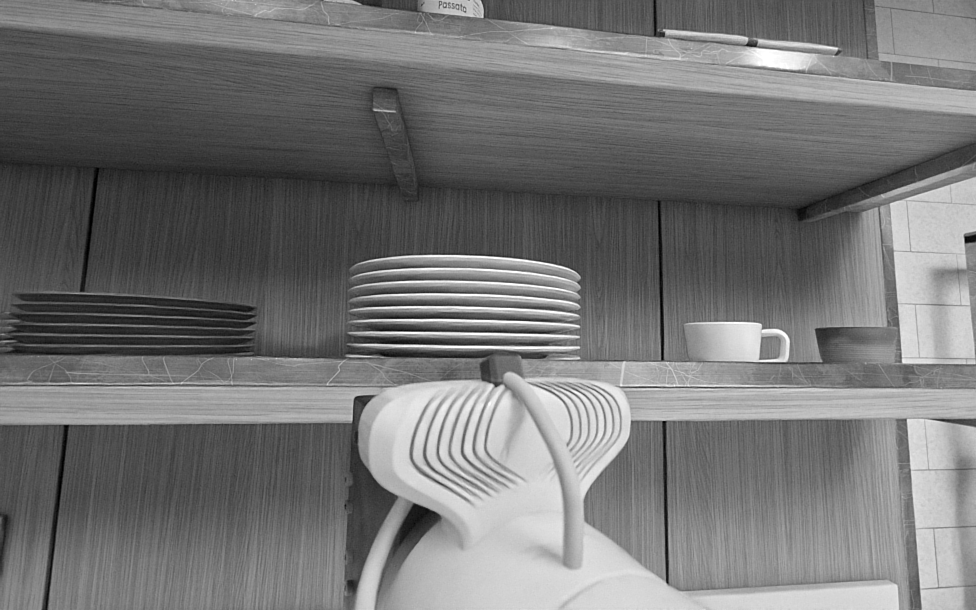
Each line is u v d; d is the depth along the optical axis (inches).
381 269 16.68
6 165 23.92
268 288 24.98
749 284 28.77
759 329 19.07
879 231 30.42
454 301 15.23
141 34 13.68
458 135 19.81
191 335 16.75
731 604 25.76
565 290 16.90
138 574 22.74
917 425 29.27
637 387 14.62
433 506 4.23
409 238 26.28
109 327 14.75
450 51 14.90
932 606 28.09
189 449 23.63
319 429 24.56
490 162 22.76
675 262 28.28
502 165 23.13
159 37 13.74
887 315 29.76
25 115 18.63
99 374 12.57
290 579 23.60
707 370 14.90
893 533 28.26
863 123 18.14
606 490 26.22
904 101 17.04
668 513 26.56
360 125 19.02
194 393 12.83
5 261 23.44
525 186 26.23
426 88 16.13
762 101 16.62
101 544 22.67
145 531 22.98
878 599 26.93
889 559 28.04
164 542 23.03
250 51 14.19
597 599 3.36
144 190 24.68
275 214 25.44
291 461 24.21
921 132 18.82
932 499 28.85
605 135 19.57
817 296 29.31
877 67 17.04
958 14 33.23
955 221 31.30
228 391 12.95
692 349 20.05
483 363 5.11
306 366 13.29
